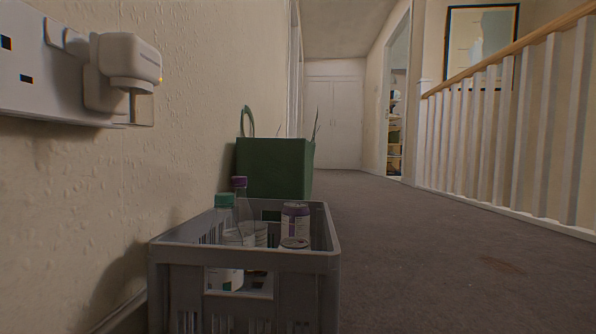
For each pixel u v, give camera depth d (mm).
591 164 1697
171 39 411
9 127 197
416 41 2442
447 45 2241
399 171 3821
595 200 1668
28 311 214
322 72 4980
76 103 220
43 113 193
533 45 1138
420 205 1431
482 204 1391
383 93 3607
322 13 3413
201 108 527
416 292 504
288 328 374
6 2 169
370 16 3460
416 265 630
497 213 1267
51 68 198
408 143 2567
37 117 197
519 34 2194
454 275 581
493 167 2281
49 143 227
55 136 232
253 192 689
